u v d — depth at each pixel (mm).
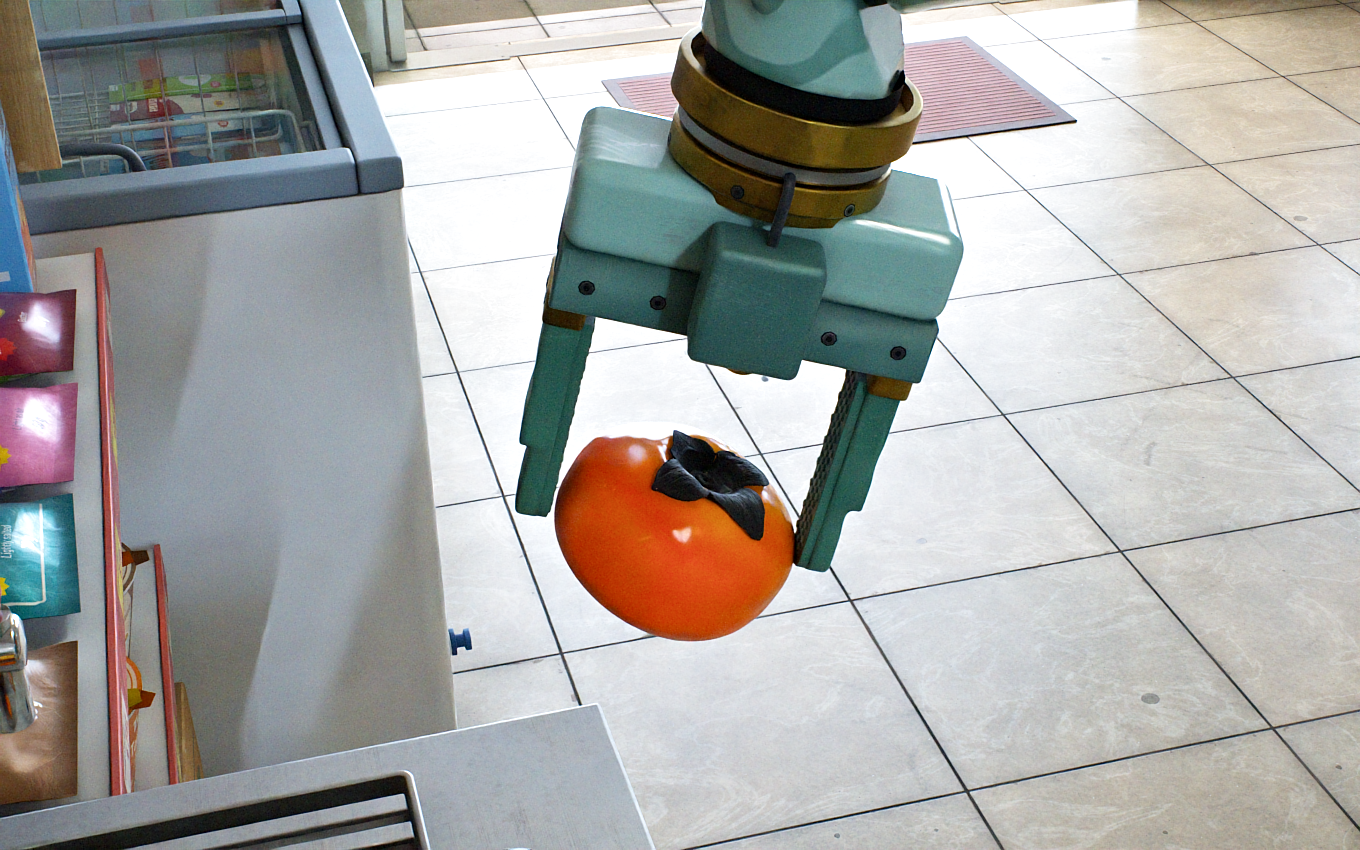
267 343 1827
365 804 941
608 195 522
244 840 921
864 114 510
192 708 2009
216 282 1783
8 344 1466
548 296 554
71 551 1244
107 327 1582
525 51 4500
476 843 946
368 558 1977
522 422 579
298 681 2029
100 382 1481
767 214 520
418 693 2079
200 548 1917
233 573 1942
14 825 966
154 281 1766
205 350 1813
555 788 980
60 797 1037
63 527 1268
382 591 2002
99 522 1316
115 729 1116
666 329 546
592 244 531
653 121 551
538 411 576
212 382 1832
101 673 1169
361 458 1916
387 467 1930
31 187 1724
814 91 499
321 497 1926
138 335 1788
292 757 2076
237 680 2007
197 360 1816
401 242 1823
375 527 1961
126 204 1723
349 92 1919
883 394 567
